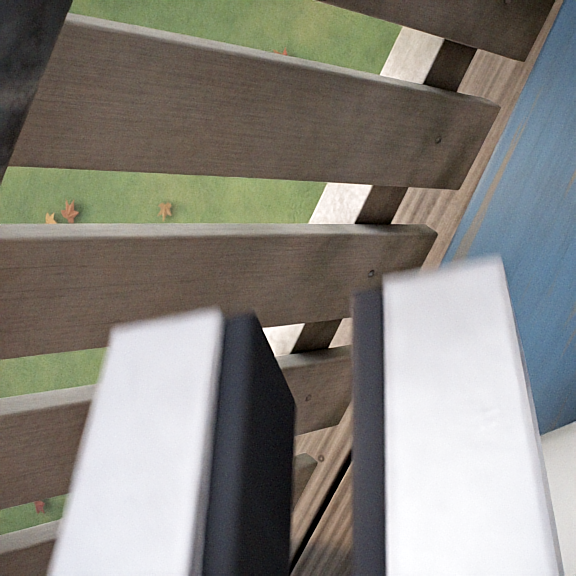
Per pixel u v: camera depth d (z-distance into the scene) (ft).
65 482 3.080
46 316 2.649
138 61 2.422
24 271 2.509
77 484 0.206
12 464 2.855
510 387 0.194
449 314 0.210
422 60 3.513
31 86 1.299
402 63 3.550
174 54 2.495
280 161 3.029
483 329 0.205
